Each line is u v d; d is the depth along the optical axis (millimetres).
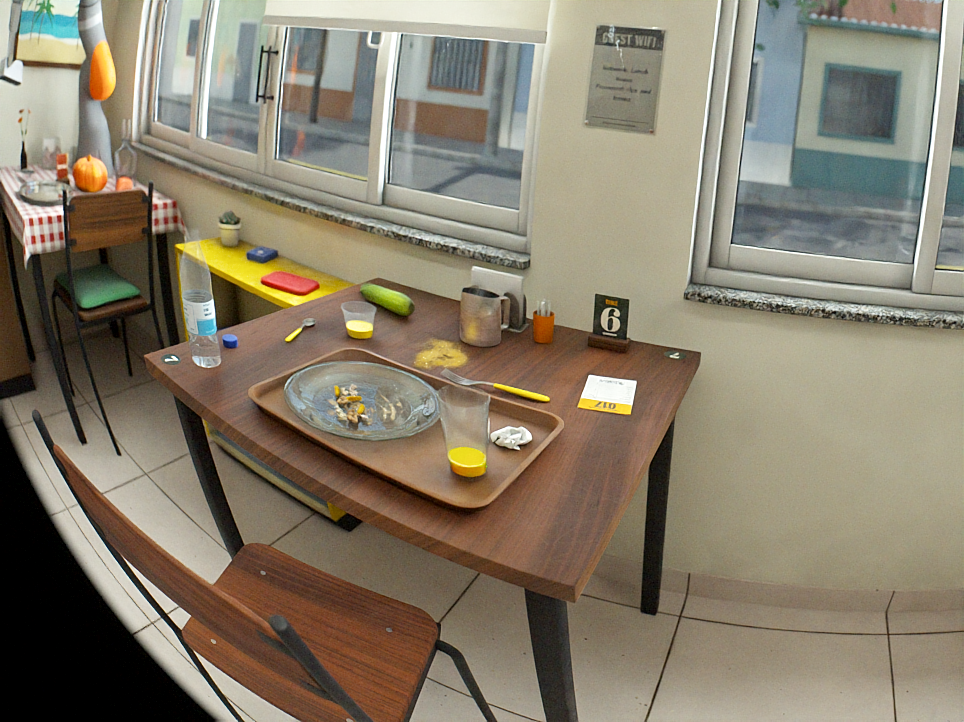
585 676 971
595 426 916
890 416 1329
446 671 847
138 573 479
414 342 1082
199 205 1543
